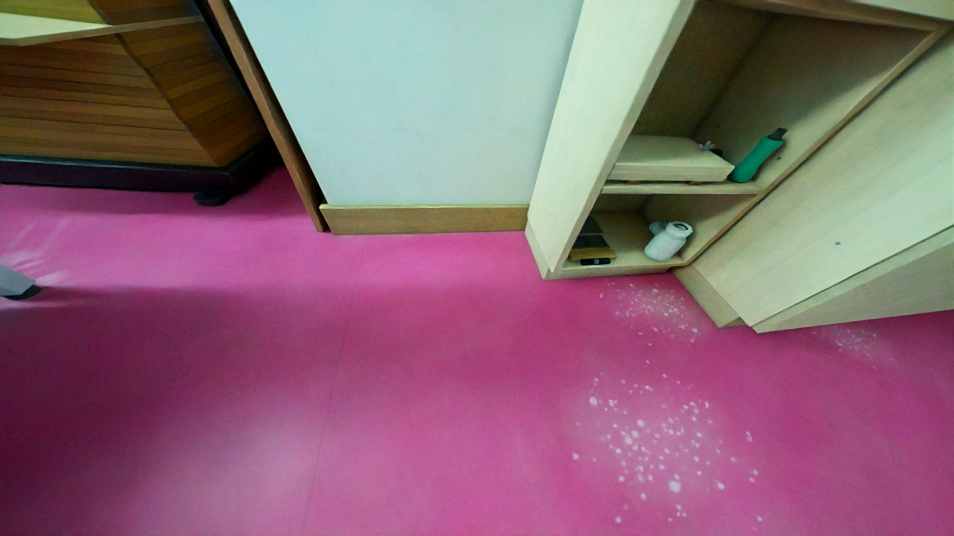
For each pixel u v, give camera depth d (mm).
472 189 800
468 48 532
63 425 456
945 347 792
